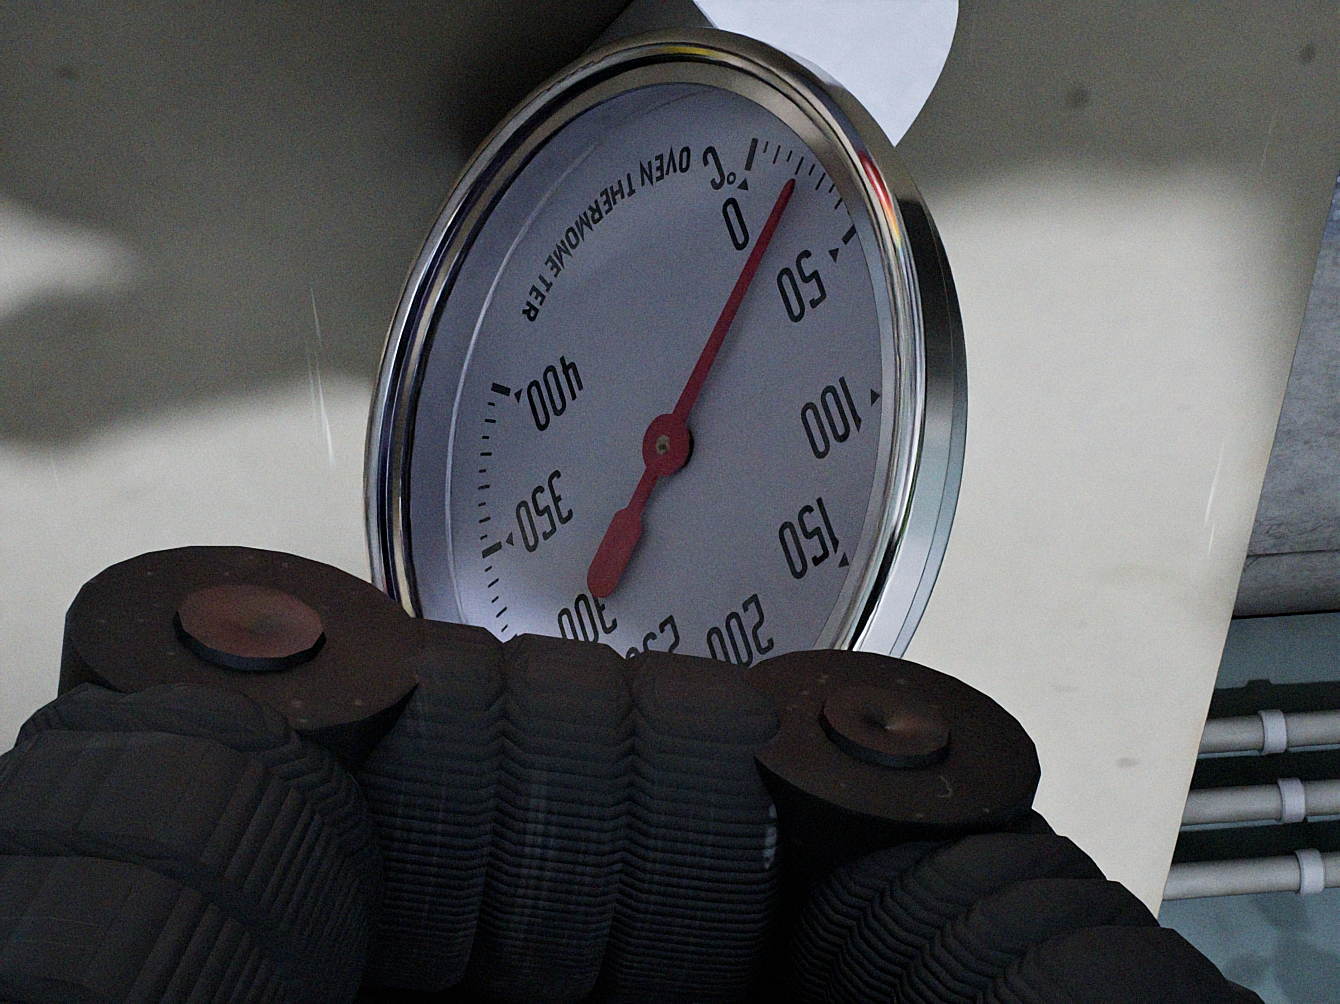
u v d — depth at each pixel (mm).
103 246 249
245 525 279
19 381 261
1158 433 279
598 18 233
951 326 197
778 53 205
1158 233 258
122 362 260
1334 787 1678
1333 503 1713
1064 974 111
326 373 263
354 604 123
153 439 269
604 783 118
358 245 251
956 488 196
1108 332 267
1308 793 1677
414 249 252
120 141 239
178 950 99
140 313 255
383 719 116
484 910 118
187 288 253
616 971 119
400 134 241
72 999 95
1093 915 114
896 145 247
